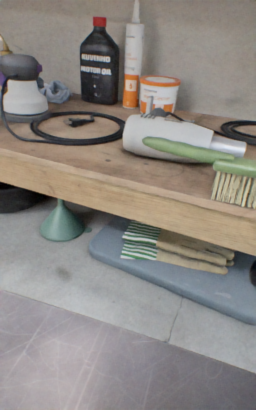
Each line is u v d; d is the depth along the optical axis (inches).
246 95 34.96
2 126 27.91
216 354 20.21
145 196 20.55
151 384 6.16
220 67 34.71
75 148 24.45
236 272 25.28
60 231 29.04
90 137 26.87
